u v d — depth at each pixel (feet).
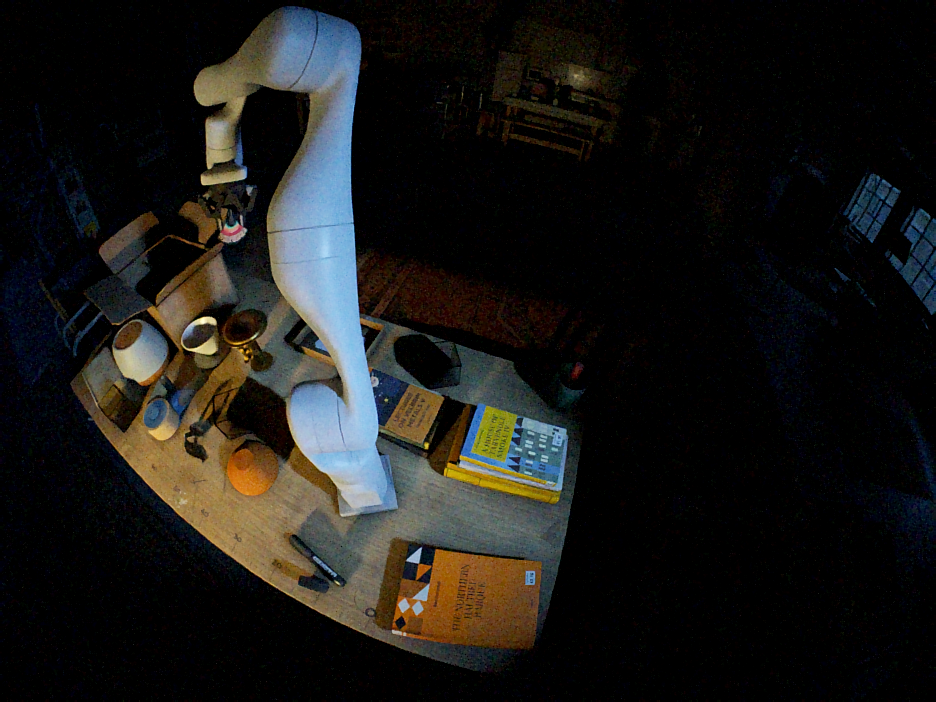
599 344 6.537
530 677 2.661
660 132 17.495
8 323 4.042
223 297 2.703
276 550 1.602
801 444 5.194
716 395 5.950
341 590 1.527
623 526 4.126
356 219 8.751
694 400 5.808
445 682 2.566
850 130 11.390
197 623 2.317
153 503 3.207
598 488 4.523
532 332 6.539
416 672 2.620
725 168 6.958
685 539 2.987
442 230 8.713
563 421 2.518
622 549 3.404
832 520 2.352
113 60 10.734
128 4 4.348
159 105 18.873
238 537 1.588
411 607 1.452
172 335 2.202
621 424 5.315
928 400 5.942
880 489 4.119
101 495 2.888
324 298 0.999
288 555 1.600
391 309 6.515
